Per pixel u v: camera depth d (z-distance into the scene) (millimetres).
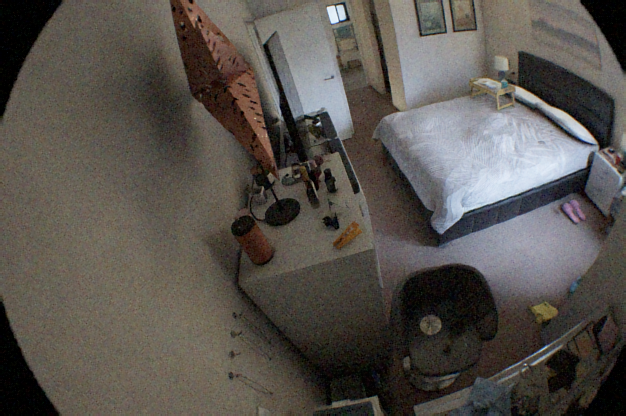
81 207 329
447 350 1030
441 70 3619
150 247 486
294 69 3337
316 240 857
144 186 513
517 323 1513
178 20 504
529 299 1597
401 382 1511
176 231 594
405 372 1546
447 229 2042
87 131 363
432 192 2030
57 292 241
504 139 2014
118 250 394
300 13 2864
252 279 805
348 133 4020
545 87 2378
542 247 1849
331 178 974
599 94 1500
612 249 695
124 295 376
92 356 260
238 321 756
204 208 766
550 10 1645
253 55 2309
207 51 441
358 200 1478
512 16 2421
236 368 644
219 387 537
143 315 405
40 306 199
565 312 1094
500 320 1582
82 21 308
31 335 157
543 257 1783
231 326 706
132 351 345
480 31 3205
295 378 1038
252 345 786
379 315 1049
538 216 2080
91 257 328
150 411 314
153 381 359
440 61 3526
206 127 921
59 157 291
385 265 2247
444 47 3385
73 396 181
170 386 393
